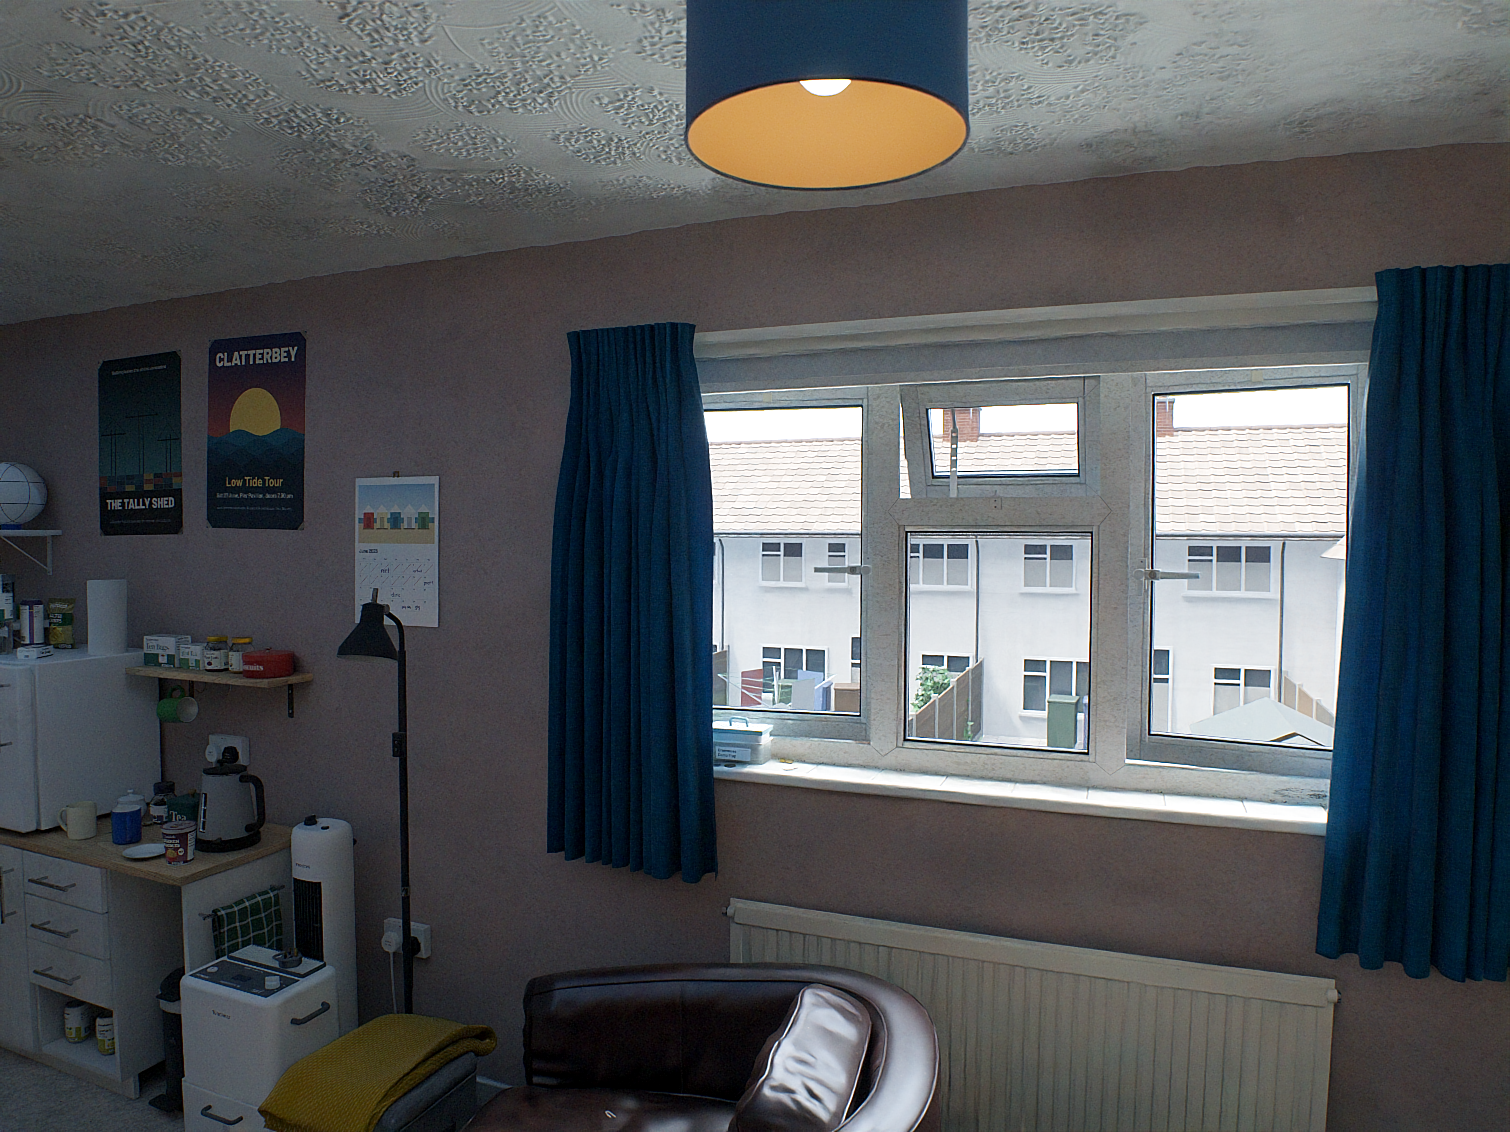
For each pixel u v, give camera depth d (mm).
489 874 2673
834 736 2477
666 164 2015
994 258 2137
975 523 2268
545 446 2575
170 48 1481
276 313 2925
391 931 2769
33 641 3020
